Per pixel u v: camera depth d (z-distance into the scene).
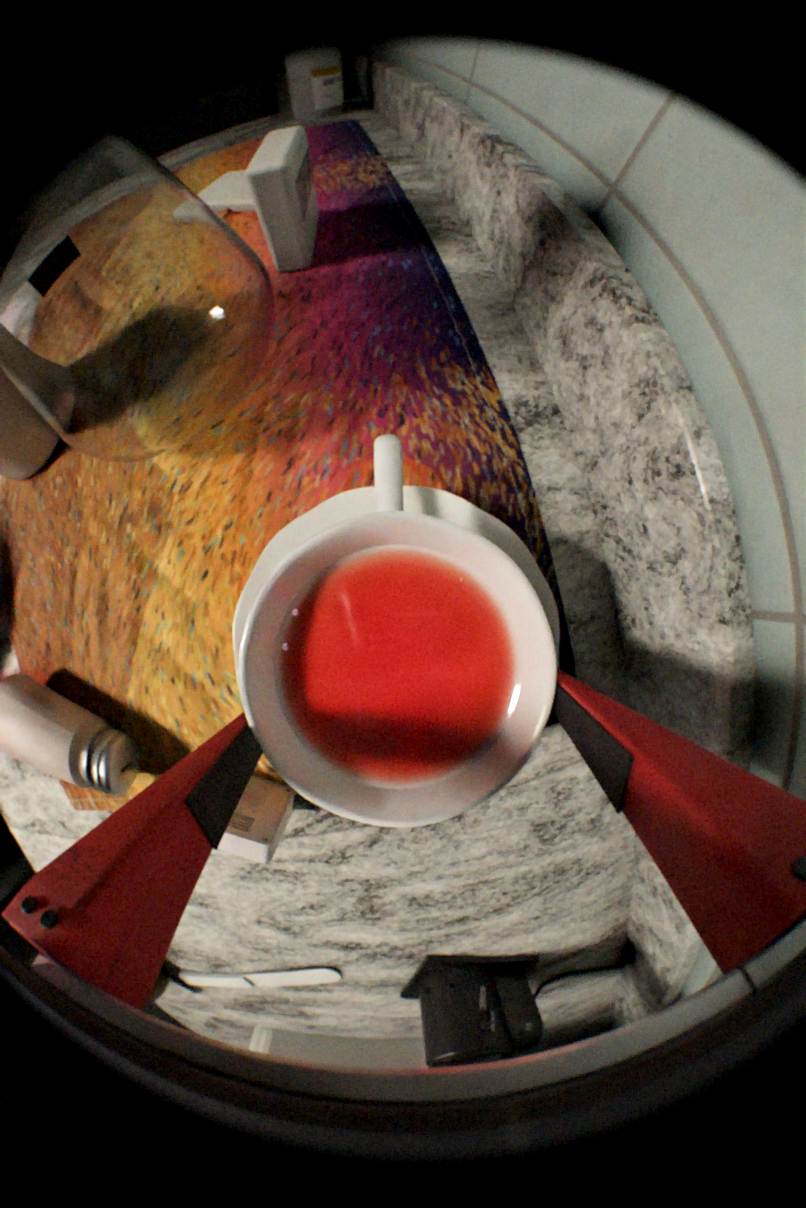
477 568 0.115
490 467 0.170
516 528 0.172
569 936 0.192
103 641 0.154
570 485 0.175
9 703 0.105
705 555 0.106
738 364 0.075
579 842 0.186
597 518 0.173
